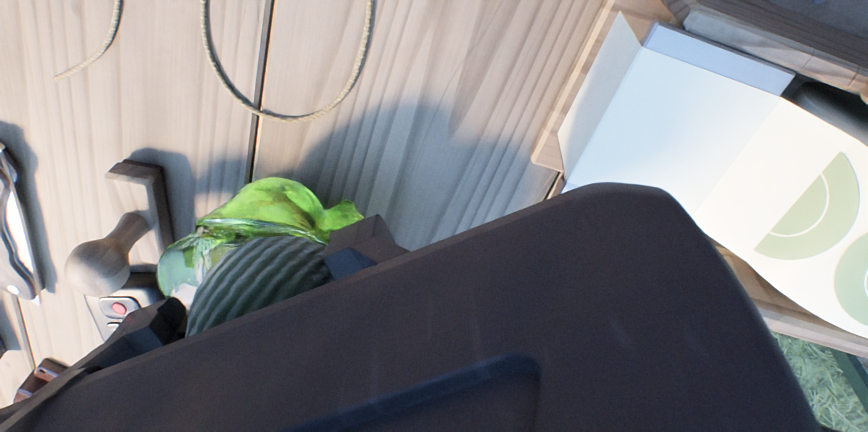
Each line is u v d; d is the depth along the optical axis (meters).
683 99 0.173
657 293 0.065
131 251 0.315
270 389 0.081
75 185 0.314
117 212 0.298
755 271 0.203
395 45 0.248
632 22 0.223
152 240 0.308
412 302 0.086
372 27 0.244
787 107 0.169
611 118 0.179
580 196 0.093
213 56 0.259
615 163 0.189
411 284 0.090
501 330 0.072
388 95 0.263
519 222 0.093
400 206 0.303
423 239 0.315
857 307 0.171
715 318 0.059
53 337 0.405
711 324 0.058
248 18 0.246
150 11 0.248
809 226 0.172
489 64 0.250
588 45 0.232
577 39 0.239
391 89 0.261
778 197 0.178
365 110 0.269
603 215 0.085
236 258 0.149
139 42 0.257
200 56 0.259
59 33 0.258
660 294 0.065
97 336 0.399
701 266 0.067
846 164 0.162
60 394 0.108
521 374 0.067
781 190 0.177
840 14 0.214
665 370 0.055
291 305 0.101
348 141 0.281
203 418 0.081
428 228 0.310
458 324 0.076
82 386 0.107
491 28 0.240
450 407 0.067
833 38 0.192
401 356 0.075
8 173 0.301
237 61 0.259
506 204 0.296
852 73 0.163
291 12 0.243
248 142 0.286
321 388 0.076
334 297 0.097
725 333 0.057
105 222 0.329
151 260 0.318
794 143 0.171
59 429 0.096
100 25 0.254
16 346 0.416
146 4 0.246
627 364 0.058
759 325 0.057
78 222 0.331
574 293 0.072
